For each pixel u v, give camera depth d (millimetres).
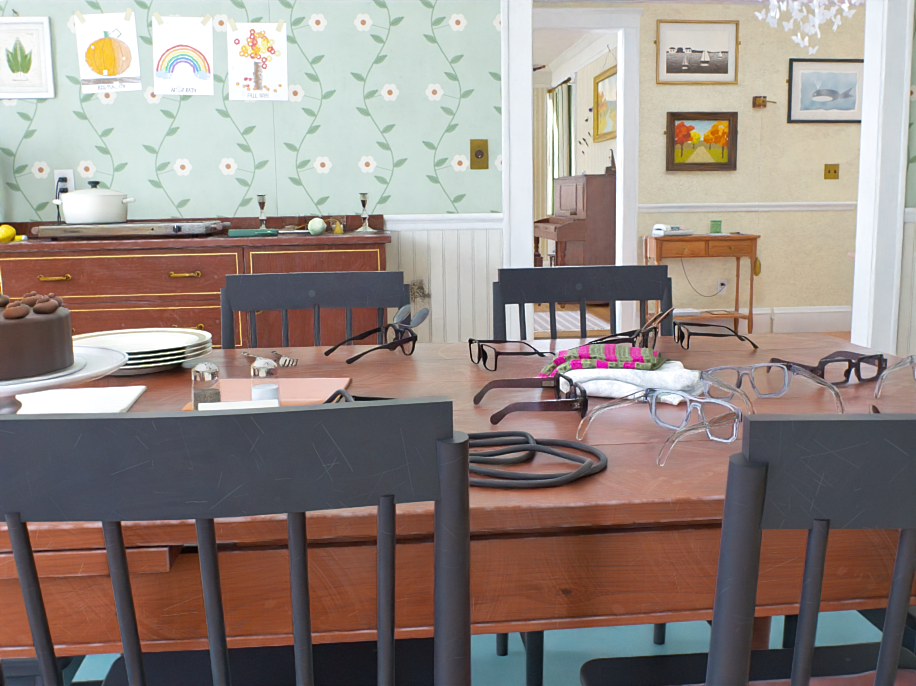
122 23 3256
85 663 2027
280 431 648
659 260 6269
